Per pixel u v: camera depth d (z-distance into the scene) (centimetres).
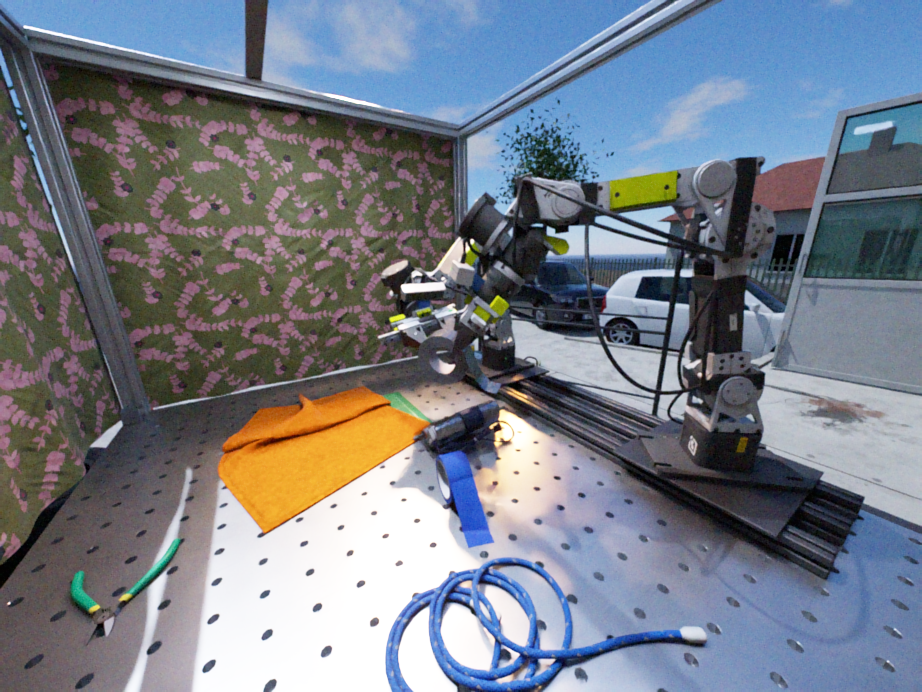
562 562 42.2
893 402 264.5
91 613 36.6
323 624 35.6
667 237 32.4
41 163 66.2
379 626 35.3
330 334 110.5
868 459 194.3
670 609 36.4
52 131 66.0
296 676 31.2
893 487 171.3
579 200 35.8
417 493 54.9
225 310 92.5
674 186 42.6
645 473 57.0
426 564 42.3
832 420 238.8
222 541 46.3
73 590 38.7
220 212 87.4
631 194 43.5
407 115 102.2
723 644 33.1
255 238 93.1
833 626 34.5
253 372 100.9
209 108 81.6
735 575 40.1
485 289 50.0
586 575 40.4
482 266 93.7
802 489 48.2
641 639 33.2
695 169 42.2
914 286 266.4
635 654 32.4
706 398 50.3
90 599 37.8
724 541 44.8
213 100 81.7
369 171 104.7
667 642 33.4
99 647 33.9
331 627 35.3
